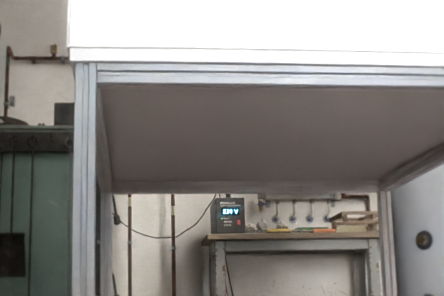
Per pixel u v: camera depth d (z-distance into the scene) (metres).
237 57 1.469
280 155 2.299
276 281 4.437
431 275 3.922
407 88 1.528
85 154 1.417
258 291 4.414
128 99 1.692
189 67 1.465
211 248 4.166
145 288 4.353
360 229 4.083
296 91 1.662
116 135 2.012
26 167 3.633
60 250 3.566
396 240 4.184
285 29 1.485
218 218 4.028
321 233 4.037
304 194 4.471
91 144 1.413
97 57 1.440
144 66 1.456
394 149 2.253
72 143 3.661
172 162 2.364
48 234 3.576
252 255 4.456
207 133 2.012
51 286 3.526
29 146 3.637
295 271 4.461
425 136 2.100
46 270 3.539
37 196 3.609
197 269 4.406
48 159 3.652
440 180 3.980
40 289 3.518
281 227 4.235
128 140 2.069
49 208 3.602
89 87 1.436
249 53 1.473
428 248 3.951
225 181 2.691
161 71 1.463
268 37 1.478
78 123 1.419
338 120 1.911
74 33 1.439
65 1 4.675
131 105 1.739
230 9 1.482
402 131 2.038
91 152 1.410
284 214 4.528
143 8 1.464
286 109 1.801
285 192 2.729
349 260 4.508
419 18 1.520
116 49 1.447
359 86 1.501
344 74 1.504
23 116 4.495
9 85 4.526
